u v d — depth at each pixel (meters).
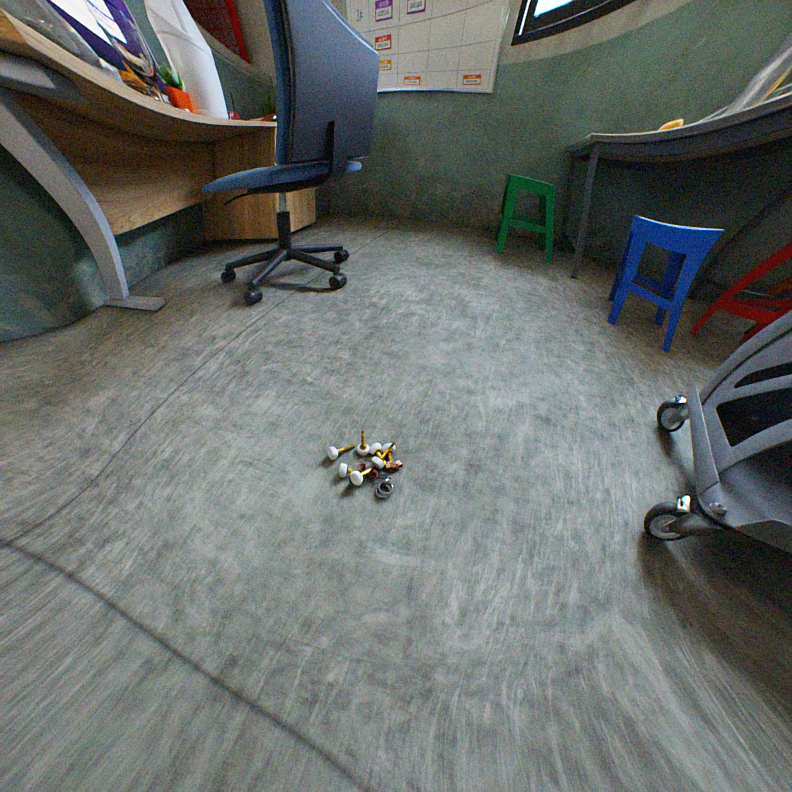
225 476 0.570
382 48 1.448
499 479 0.586
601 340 1.001
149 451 0.595
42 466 0.526
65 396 0.711
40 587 0.368
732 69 1.216
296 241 1.722
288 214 1.134
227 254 1.610
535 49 1.291
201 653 0.321
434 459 0.621
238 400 0.728
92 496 0.483
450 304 1.118
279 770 0.255
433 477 0.590
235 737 0.268
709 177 1.359
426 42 1.383
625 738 0.280
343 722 0.279
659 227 0.816
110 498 0.488
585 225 1.278
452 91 1.477
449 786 0.251
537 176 1.712
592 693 0.299
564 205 1.766
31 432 0.600
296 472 0.588
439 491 0.567
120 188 1.044
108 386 0.753
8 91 0.845
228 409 0.704
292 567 0.452
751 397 0.518
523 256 1.658
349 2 1.404
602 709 0.290
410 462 0.615
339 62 0.669
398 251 1.565
